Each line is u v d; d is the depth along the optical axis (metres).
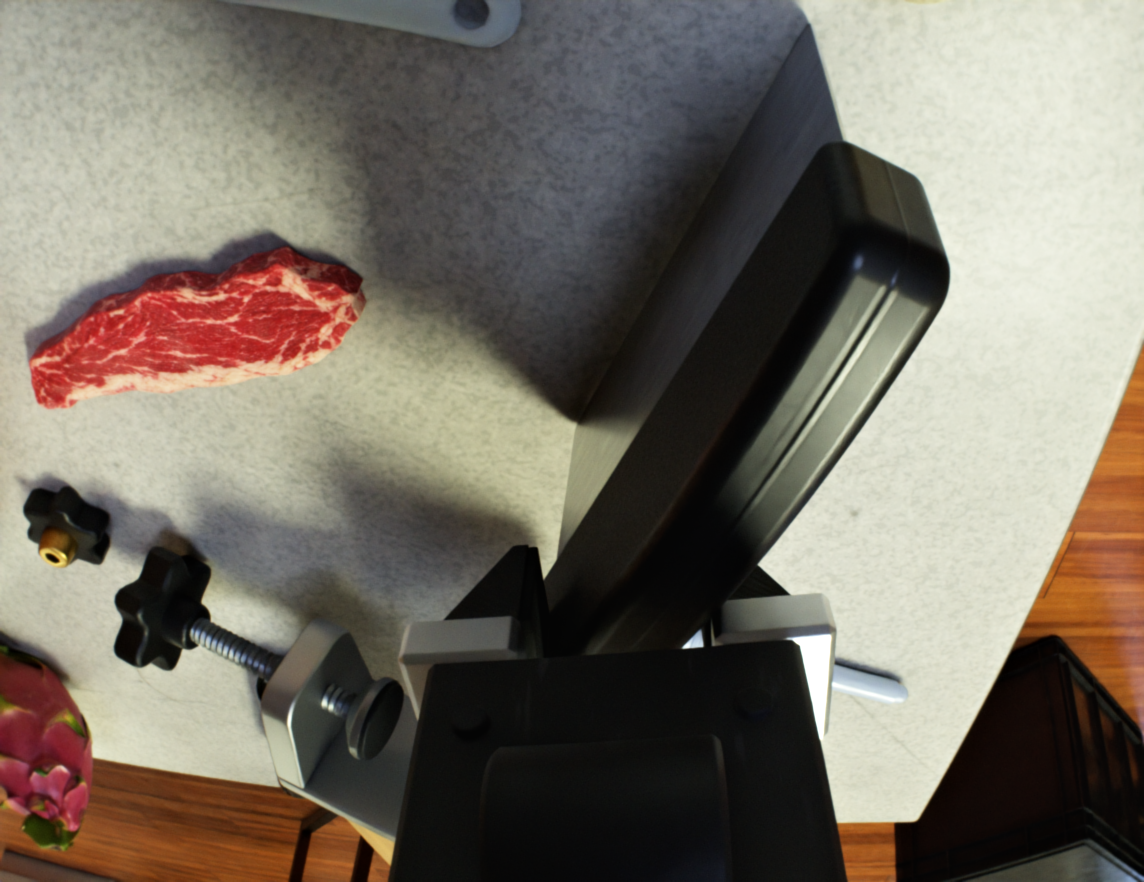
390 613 0.408
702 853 0.115
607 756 0.127
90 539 0.364
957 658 0.397
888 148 0.221
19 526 0.390
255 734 0.530
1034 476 0.305
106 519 0.370
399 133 0.231
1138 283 0.239
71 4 0.198
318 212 0.252
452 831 0.134
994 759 1.636
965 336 0.264
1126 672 1.754
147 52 0.212
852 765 0.485
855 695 0.405
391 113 0.226
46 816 0.456
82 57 0.212
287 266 0.257
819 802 0.132
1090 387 0.272
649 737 0.146
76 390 0.301
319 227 0.256
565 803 0.120
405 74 0.217
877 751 0.471
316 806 2.701
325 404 0.312
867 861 2.663
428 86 0.220
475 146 0.233
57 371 0.295
